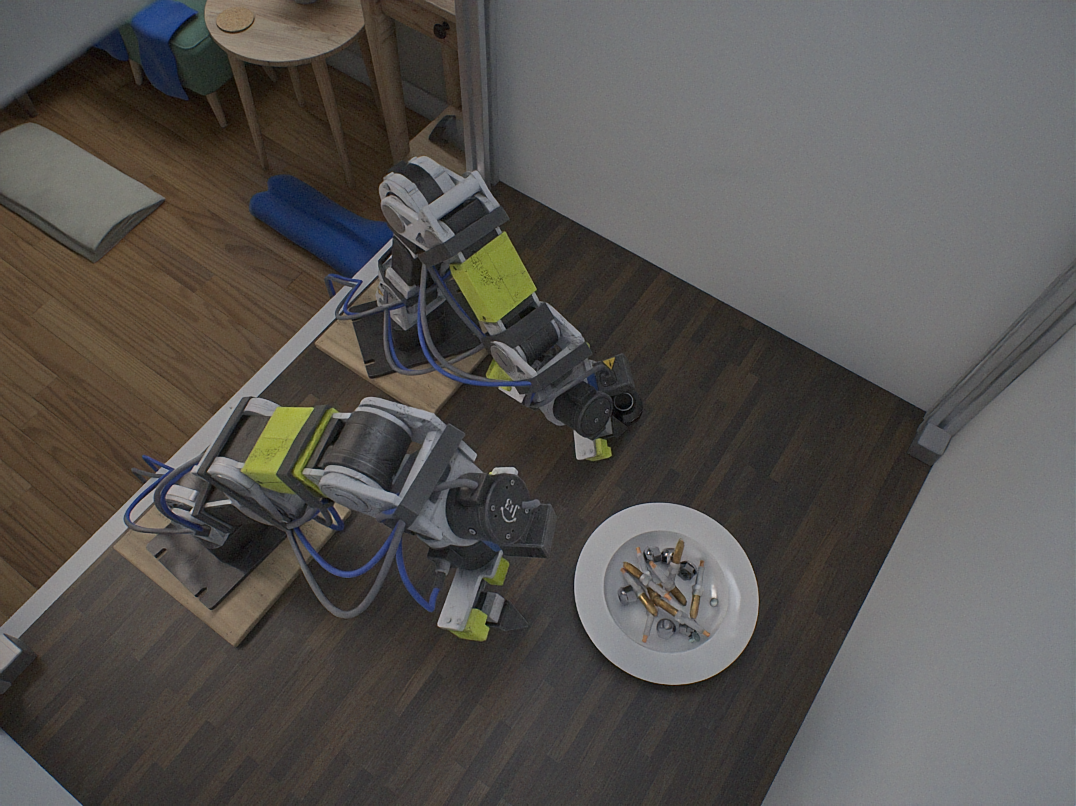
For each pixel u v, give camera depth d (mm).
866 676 837
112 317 2304
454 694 981
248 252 2421
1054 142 787
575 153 1210
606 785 936
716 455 1137
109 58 2813
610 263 1294
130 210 2432
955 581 749
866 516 1097
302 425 682
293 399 1170
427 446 639
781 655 1008
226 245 2432
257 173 2570
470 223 862
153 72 2476
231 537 992
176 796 925
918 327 1064
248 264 2400
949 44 778
